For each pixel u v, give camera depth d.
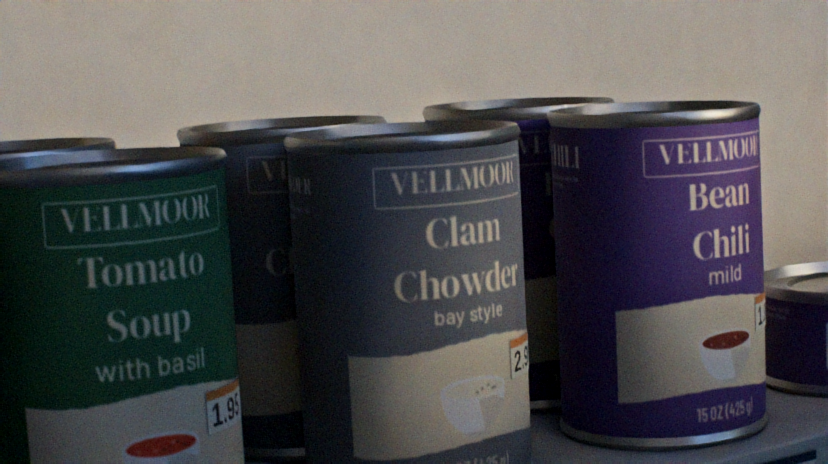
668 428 0.588
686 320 0.583
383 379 0.530
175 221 0.477
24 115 0.726
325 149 0.528
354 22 0.809
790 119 0.962
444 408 0.531
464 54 0.843
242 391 0.603
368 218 0.524
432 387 0.530
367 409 0.533
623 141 0.579
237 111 0.780
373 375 0.530
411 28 0.825
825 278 0.704
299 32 0.794
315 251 0.537
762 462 0.580
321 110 0.803
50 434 0.476
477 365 0.534
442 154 0.523
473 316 0.532
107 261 0.469
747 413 0.598
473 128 0.582
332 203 0.529
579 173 0.591
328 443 0.544
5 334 0.481
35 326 0.473
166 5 0.757
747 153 0.590
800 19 0.961
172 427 0.481
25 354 0.476
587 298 0.595
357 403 0.534
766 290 0.670
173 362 0.480
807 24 0.964
